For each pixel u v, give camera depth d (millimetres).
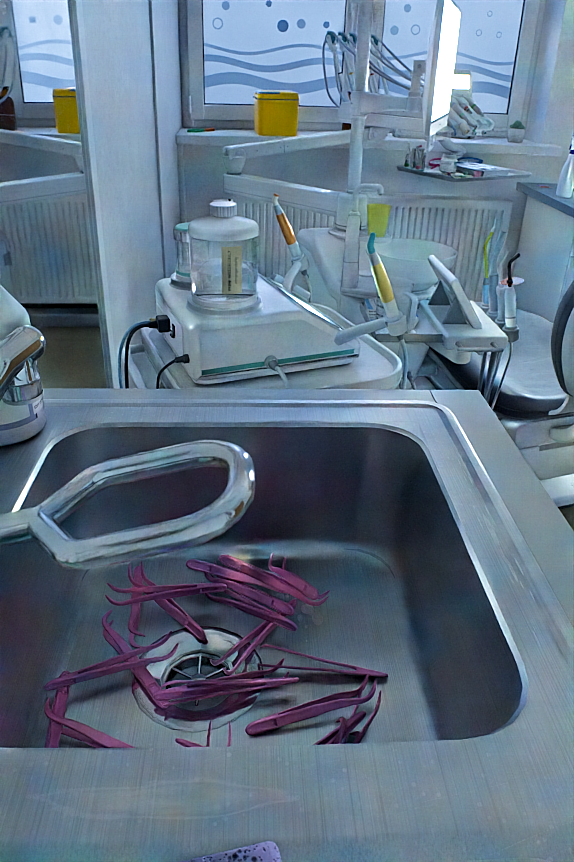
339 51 3176
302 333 1030
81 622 617
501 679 419
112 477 247
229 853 266
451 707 502
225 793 319
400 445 652
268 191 2375
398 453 656
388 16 3109
